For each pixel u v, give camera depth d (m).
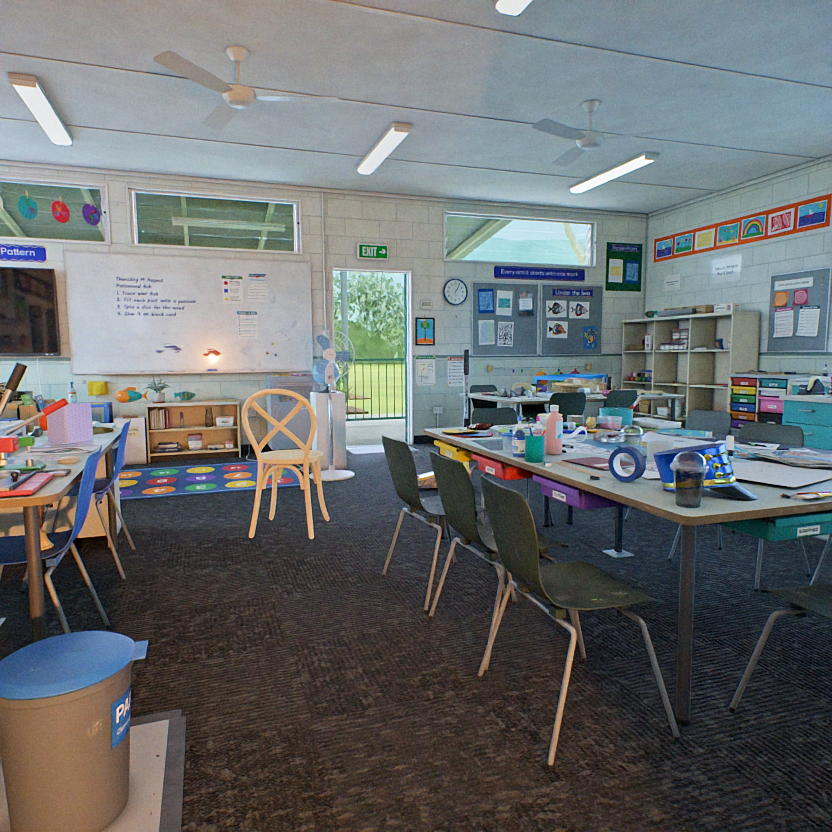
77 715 1.353
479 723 1.819
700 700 1.936
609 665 2.151
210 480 5.345
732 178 6.599
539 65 3.968
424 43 3.677
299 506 4.425
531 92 4.373
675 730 1.727
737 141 5.446
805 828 1.424
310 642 2.335
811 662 2.172
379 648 2.283
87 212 5.889
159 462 6.299
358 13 3.354
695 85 4.296
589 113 4.576
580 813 1.466
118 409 6.373
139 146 5.456
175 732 1.786
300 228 6.787
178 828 1.428
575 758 1.662
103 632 1.569
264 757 1.675
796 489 1.982
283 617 2.558
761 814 1.465
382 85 4.240
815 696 1.960
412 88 4.291
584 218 7.937
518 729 1.789
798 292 6.222
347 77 4.116
